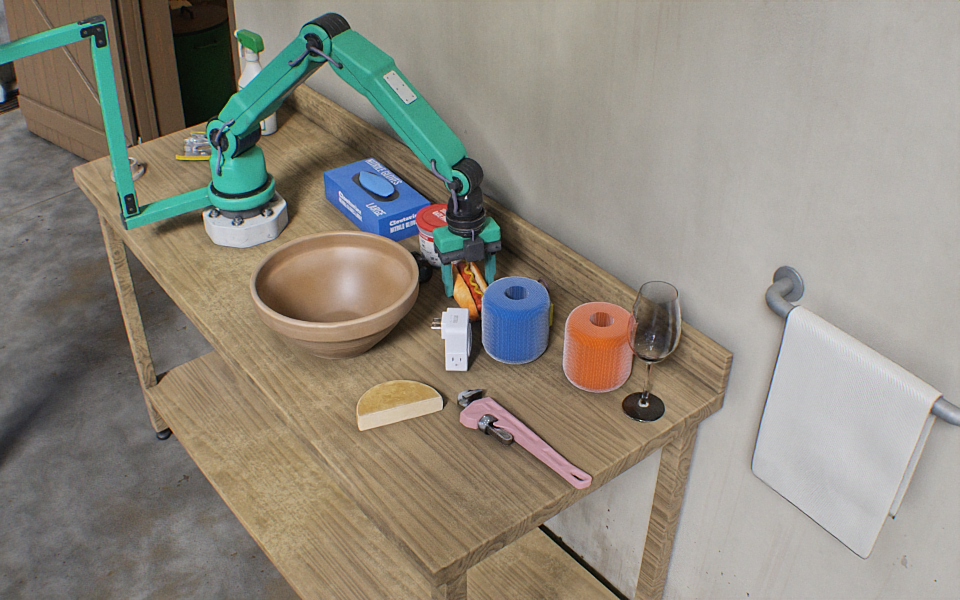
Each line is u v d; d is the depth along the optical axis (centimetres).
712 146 144.3
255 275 162.4
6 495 251.6
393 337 170.0
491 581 210.9
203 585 231.3
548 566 214.4
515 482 142.6
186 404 255.8
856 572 151.7
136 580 231.2
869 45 115.0
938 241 117.8
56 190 392.1
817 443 137.4
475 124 191.4
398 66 205.6
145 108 373.5
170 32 364.1
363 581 210.2
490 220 172.4
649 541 182.4
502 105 182.0
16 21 398.4
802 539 159.9
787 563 165.3
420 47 196.2
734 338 156.2
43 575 229.9
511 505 138.9
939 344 123.4
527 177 184.5
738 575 177.9
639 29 146.6
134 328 248.4
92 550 238.1
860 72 117.8
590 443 149.3
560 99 168.2
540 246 182.7
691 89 143.1
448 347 159.3
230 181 186.9
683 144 149.0
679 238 157.9
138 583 230.5
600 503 207.4
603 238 173.5
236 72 276.5
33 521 244.6
